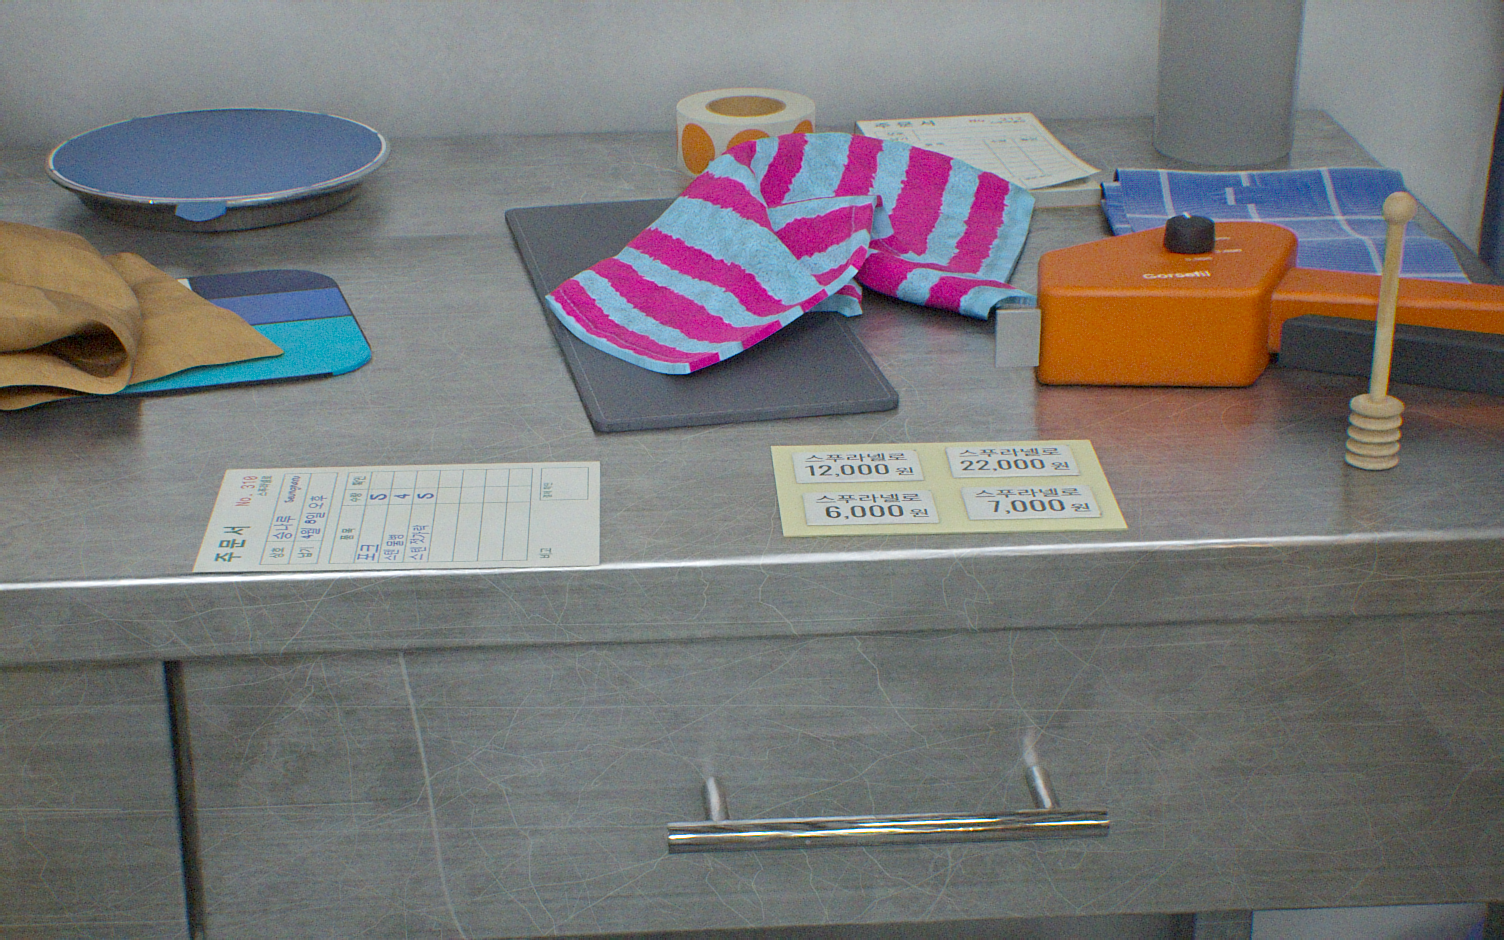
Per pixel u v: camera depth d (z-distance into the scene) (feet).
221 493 3.555
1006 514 3.442
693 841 3.409
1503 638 3.511
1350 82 5.171
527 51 5.065
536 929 3.617
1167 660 3.499
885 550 3.369
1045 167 4.736
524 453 3.671
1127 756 3.554
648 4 5.040
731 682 3.480
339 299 4.234
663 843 3.573
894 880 3.614
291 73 5.059
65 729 3.459
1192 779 3.574
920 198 4.517
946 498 3.500
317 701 3.461
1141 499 3.498
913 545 3.378
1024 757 3.547
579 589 3.361
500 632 3.380
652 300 4.107
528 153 4.988
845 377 3.876
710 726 3.505
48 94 5.054
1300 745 3.561
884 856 3.598
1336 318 3.775
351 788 3.515
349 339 4.068
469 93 5.091
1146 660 3.498
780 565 3.362
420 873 3.573
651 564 3.354
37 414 3.825
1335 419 3.737
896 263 4.172
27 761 3.475
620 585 3.362
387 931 3.606
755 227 4.135
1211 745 3.554
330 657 3.437
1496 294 3.823
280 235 4.560
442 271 4.378
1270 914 5.927
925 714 3.514
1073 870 3.622
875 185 4.517
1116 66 5.134
